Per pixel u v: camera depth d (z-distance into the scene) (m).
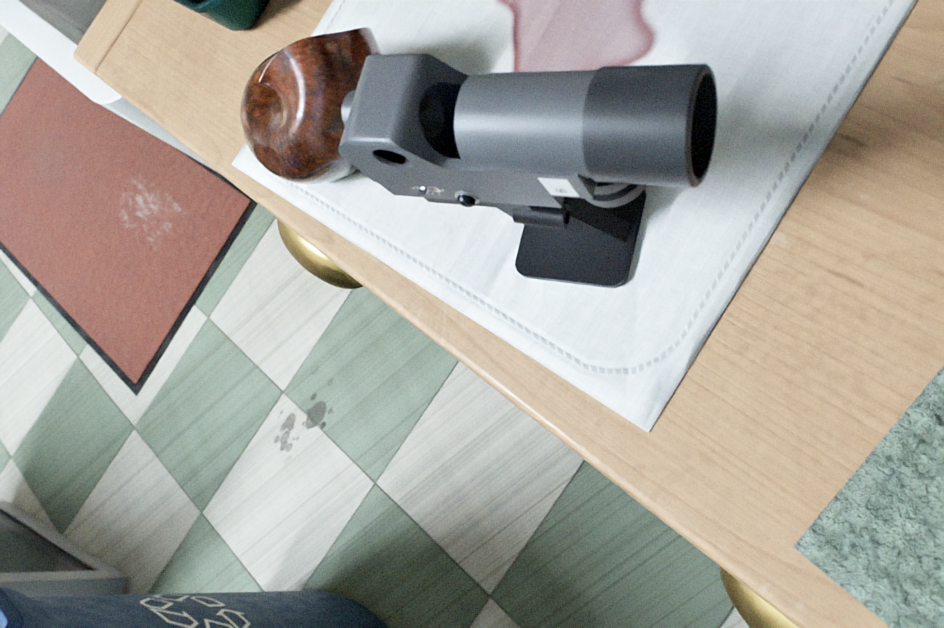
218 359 1.611
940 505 0.217
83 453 1.718
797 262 0.258
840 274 0.251
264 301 1.598
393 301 0.330
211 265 1.696
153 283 1.761
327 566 1.353
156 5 0.473
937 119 0.251
